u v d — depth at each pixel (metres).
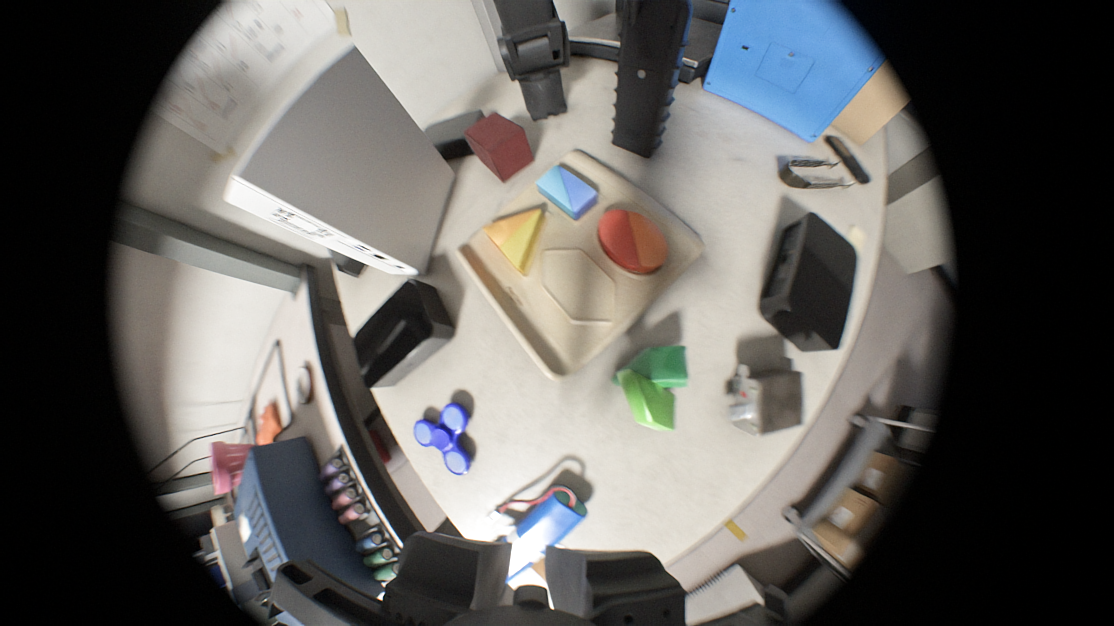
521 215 0.185
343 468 0.189
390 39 0.199
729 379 0.130
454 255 0.228
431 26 0.217
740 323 0.138
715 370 0.136
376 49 0.199
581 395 0.161
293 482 0.157
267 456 0.151
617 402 0.152
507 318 0.171
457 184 0.260
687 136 0.192
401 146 0.166
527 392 0.172
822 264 0.096
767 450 0.103
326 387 0.244
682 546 0.099
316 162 0.097
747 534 0.498
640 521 0.117
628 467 0.135
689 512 0.108
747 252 0.148
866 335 0.515
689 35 0.190
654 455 0.132
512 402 0.173
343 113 0.104
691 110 0.200
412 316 0.181
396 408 0.201
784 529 0.426
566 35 0.141
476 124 0.212
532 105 0.235
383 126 0.141
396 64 0.239
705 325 0.147
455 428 0.167
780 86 0.122
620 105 0.160
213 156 0.123
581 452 0.148
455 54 0.283
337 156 0.111
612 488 0.133
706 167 0.177
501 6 0.099
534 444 0.159
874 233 0.095
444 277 0.224
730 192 0.164
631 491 0.128
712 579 0.451
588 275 0.171
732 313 0.142
